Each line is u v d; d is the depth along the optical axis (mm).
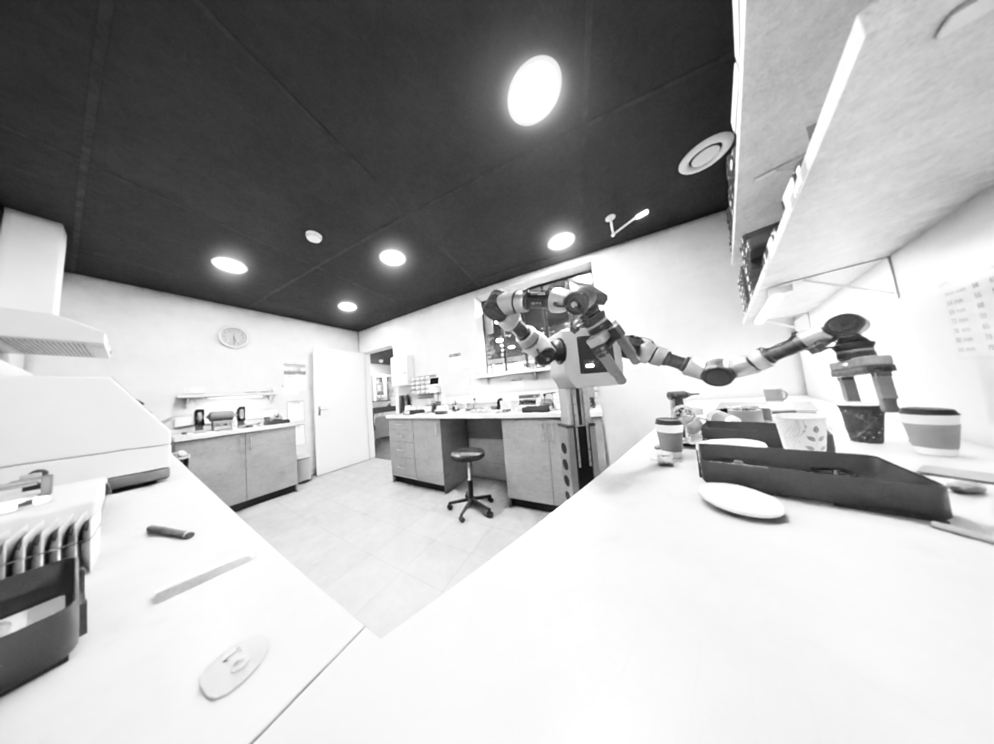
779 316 1299
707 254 1759
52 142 922
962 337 454
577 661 168
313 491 2674
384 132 1053
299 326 3373
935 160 312
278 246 1768
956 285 449
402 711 146
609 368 579
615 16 734
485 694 153
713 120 1074
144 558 319
